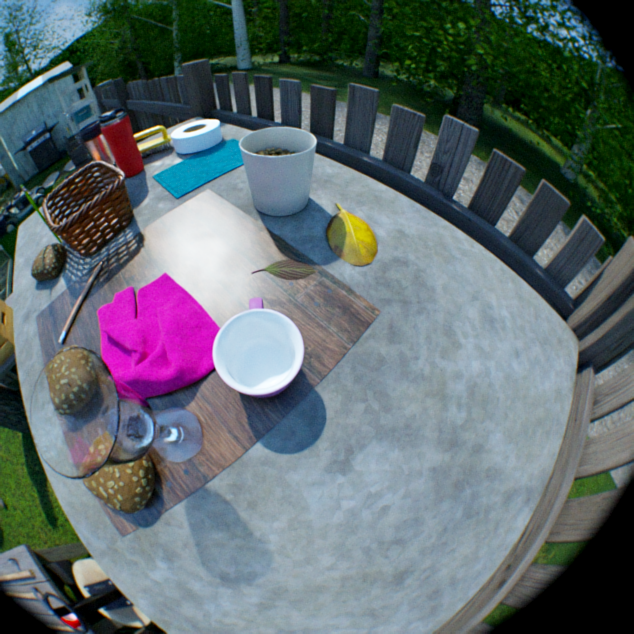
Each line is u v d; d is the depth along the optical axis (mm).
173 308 340
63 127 3727
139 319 326
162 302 358
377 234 422
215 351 242
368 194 493
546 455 153
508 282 343
